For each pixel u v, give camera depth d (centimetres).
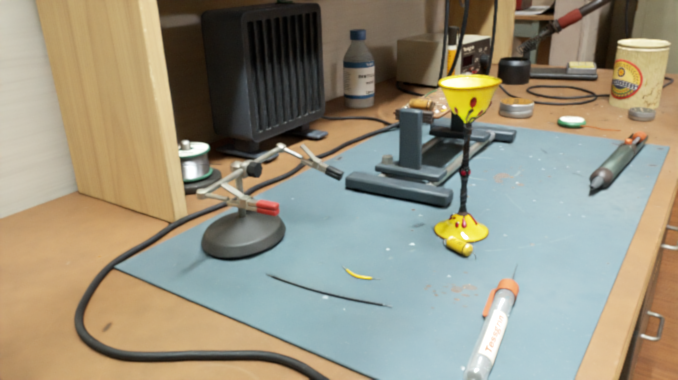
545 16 305.7
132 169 58.8
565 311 41.2
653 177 65.1
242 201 43.2
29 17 61.2
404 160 63.4
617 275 46.1
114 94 56.2
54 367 37.6
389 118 94.2
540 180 65.3
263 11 69.8
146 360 37.6
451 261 48.5
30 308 44.3
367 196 62.5
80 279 48.2
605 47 349.0
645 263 47.7
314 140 83.9
